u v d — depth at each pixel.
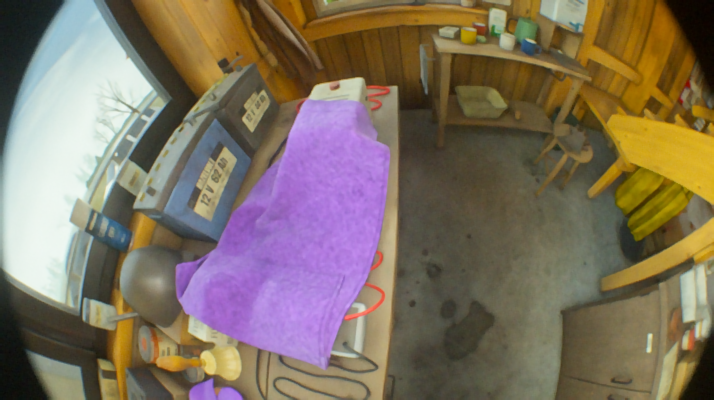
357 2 0.913
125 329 0.224
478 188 1.270
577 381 0.420
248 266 0.333
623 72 0.498
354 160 0.323
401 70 1.405
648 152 0.361
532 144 1.337
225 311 0.268
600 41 0.501
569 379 0.484
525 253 1.012
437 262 1.120
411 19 0.924
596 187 0.916
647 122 0.313
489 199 1.219
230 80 0.425
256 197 0.419
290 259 0.352
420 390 0.811
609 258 0.782
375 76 1.485
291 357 0.260
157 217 0.289
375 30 1.120
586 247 0.888
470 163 1.369
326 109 0.324
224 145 0.410
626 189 0.640
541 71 1.050
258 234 0.393
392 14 0.910
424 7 0.813
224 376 0.257
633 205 0.582
